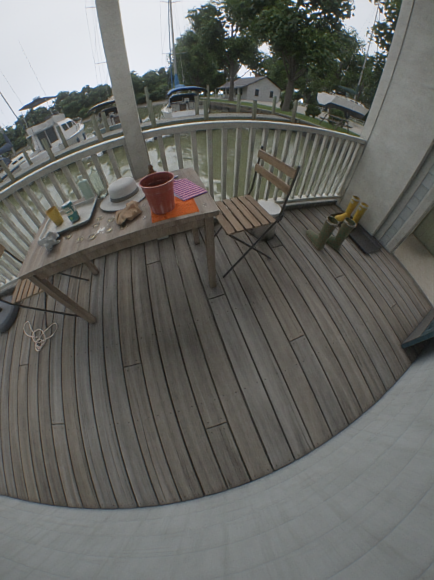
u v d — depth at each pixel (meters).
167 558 0.208
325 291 1.396
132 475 0.658
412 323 1.193
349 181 1.835
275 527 0.310
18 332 1.084
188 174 1.035
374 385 0.946
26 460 0.525
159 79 48.014
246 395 0.980
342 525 0.208
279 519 0.344
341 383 0.985
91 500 0.502
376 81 3.768
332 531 0.203
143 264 1.534
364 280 1.466
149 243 1.681
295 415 0.896
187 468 0.720
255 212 1.219
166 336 1.183
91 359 1.051
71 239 0.711
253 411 0.924
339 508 0.283
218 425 0.879
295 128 1.164
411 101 0.694
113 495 0.558
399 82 0.672
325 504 0.329
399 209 1.404
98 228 0.746
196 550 0.254
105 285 1.405
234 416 0.908
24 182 0.730
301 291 1.395
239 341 1.175
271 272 1.496
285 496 0.473
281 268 1.522
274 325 1.237
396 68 0.601
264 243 1.688
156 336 1.198
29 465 0.512
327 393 0.957
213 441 0.822
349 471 0.443
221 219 1.165
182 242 1.683
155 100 48.714
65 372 0.970
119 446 0.760
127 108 0.721
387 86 0.792
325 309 1.303
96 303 1.304
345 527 0.196
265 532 0.293
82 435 0.749
